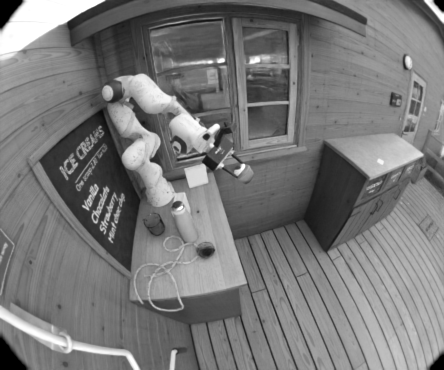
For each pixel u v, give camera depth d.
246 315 1.175
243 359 0.854
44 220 0.251
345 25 0.455
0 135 0.106
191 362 0.755
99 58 0.548
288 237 1.760
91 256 0.415
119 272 0.551
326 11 0.413
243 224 1.691
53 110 0.302
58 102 0.321
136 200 0.934
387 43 0.721
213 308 0.778
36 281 0.157
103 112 0.637
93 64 0.504
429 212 1.475
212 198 0.966
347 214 1.165
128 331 0.411
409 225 1.467
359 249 1.464
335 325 0.933
